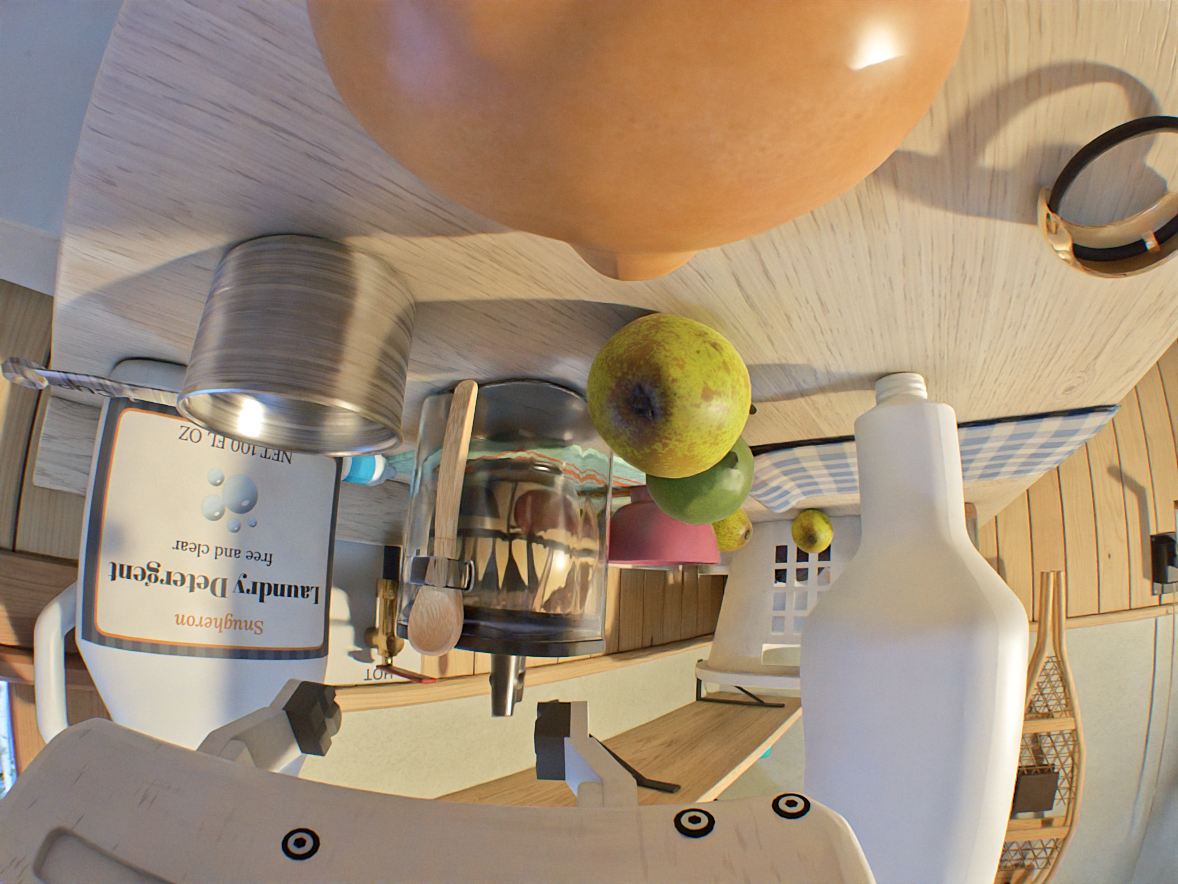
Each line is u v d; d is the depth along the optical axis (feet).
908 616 0.558
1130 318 0.448
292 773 0.844
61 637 0.632
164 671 0.671
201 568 0.755
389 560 1.722
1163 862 1.511
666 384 0.510
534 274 0.552
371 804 0.301
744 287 0.553
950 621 0.525
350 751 1.634
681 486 0.925
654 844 0.277
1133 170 0.242
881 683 0.551
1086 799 2.226
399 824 0.286
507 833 0.287
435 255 0.516
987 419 0.909
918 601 0.566
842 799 0.546
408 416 1.075
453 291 0.588
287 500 0.904
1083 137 0.239
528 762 2.364
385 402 0.516
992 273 0.447
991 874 0.436
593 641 0.848
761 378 0.807
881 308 0.560
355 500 1.695
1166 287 0.361
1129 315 0.442
